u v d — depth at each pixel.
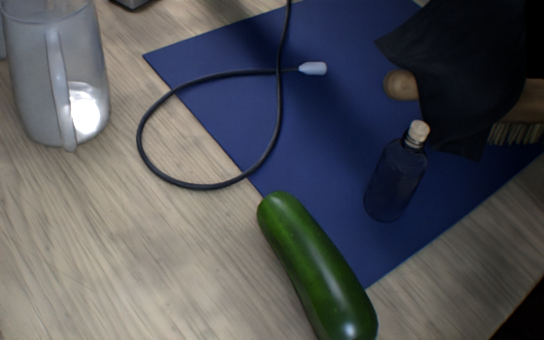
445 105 0.465
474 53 0.456
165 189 0.485
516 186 0.469
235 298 0.415
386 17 0.643
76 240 0.454
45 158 0.513
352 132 0.518
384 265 0.422
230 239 0.450
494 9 0.414
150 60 0.594
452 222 0.444
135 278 0.430
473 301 0.397
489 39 0.433
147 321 0.406
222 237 0.451
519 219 0.445
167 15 0.653
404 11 0.653
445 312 0.393
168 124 0.536
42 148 0.521
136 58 0.601
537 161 0.489
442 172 0.481
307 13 0.647
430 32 0.487
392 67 0.580
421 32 0.494
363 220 0.452
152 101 0.557
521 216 0.447
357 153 0.500
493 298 0.396
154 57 0.597
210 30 0.631
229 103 0.547
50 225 0.465
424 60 0.489
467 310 0.392
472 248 0.429
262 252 0.440
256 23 0.634
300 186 0.478
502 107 0.445
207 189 0.481
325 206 0.463
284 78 0.570
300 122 0.528
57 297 0.421
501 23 0.415
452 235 0.439
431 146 0.486
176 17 0.649
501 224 0.443
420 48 0.495
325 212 0.459
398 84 0.467
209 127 0.527
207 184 0.481
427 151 0.499
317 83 0.564
